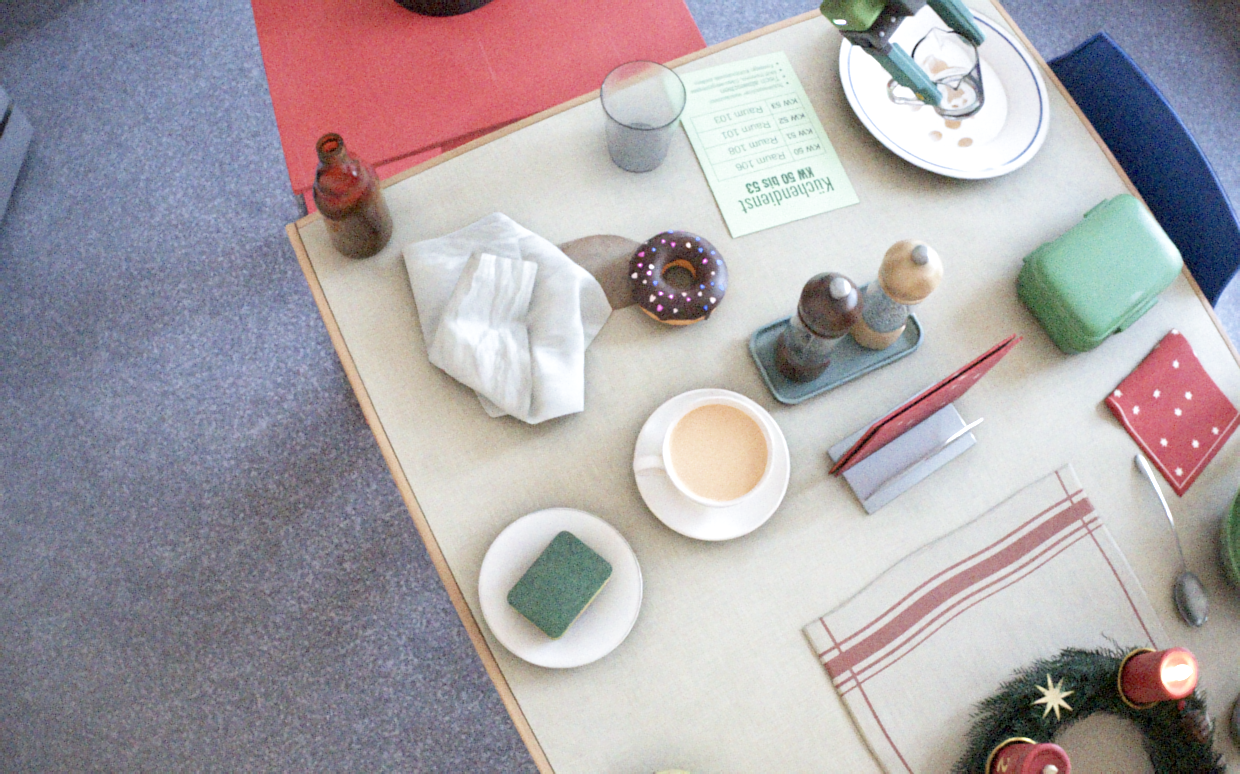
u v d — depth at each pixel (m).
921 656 0.972
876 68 1.165
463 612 0.963
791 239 1.096
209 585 1.668
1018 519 1.017
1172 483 1.039
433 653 1.662
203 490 1.716
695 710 0.948
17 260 1.823
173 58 1.977
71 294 1.808
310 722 1.613
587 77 1.193
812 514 1.010
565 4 1.225
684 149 1.121
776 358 1.035
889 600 0.986
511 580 0.963
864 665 0.966
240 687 1.621
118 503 1.697
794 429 1.034
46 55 1.972
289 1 1.210
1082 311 1.023
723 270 1.045
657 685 0.953
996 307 1.088
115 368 1.770
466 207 1.086
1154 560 1.014
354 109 1.165
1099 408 1.061
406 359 1.032
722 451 0.966
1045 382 1.066
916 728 0.950
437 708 1.636
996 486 1.029
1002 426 1.048
